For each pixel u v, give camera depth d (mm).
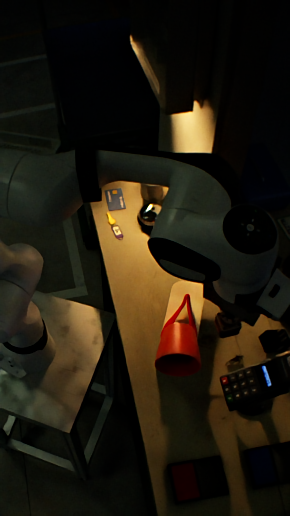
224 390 1120
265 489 1096
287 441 1122
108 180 737
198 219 625
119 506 2013
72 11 3485
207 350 1253
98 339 1444
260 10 763
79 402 1378
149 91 1839
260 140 1551
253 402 1098
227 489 1104
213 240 607
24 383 1425
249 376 1094
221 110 1021
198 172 649
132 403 1780
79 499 2049
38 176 693
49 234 2606
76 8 3498
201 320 1288
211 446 1157
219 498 1106
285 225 1364
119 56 1959
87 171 692
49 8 3549
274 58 1241
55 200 701
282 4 1072
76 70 1954
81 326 1469
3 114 3053
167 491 1132
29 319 1194
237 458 1135
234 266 616
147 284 1354
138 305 1333
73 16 3450
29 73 3202
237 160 1141
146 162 687
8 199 715
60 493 2071
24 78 3186
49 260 2540
